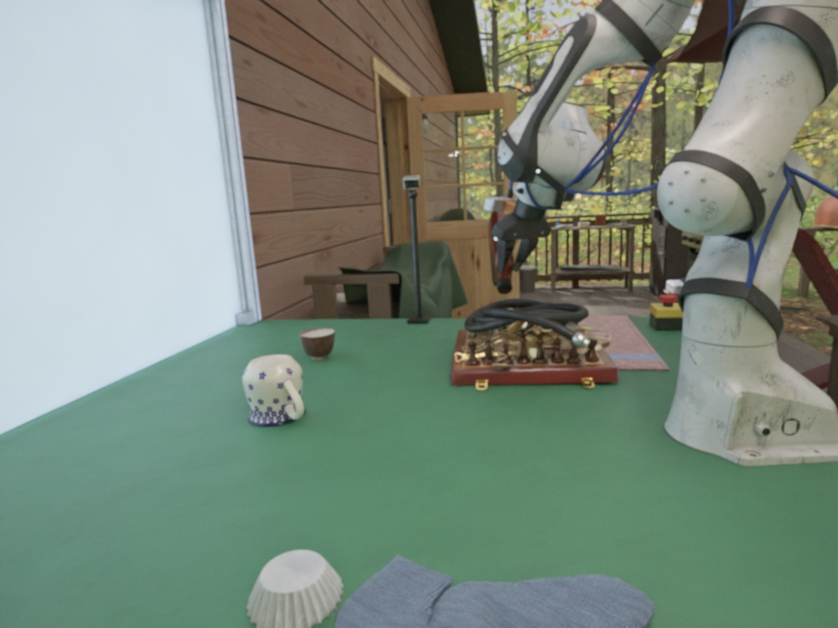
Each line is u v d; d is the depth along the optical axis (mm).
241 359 1221
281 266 2031
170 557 536
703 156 590
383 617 434
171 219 1285
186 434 828
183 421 880
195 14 1387
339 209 2658
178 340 1307
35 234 928
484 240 4307
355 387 1000
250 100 1814
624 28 721
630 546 519
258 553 536
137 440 815
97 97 1066
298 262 2181
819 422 668
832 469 638
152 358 1215
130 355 1148
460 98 4070
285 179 2070
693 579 471
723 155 582
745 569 480
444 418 840
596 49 745
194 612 462
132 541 566
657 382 949
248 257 1563
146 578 507
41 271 939
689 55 2943
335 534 560
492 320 1041
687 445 714
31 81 923
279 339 1386
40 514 626
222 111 1480
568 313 994
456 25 5482
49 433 858
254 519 594
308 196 2285
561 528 552
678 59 2981
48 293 952
